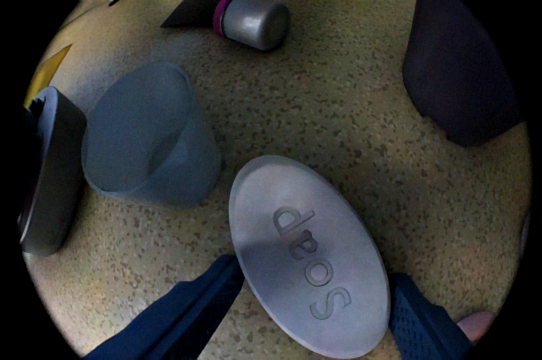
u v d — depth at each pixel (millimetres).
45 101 114
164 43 171
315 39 154
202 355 103
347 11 164
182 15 170
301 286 88
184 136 140
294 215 95
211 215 125
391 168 123
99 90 166
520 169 111
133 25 193
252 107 141
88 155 146
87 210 133
